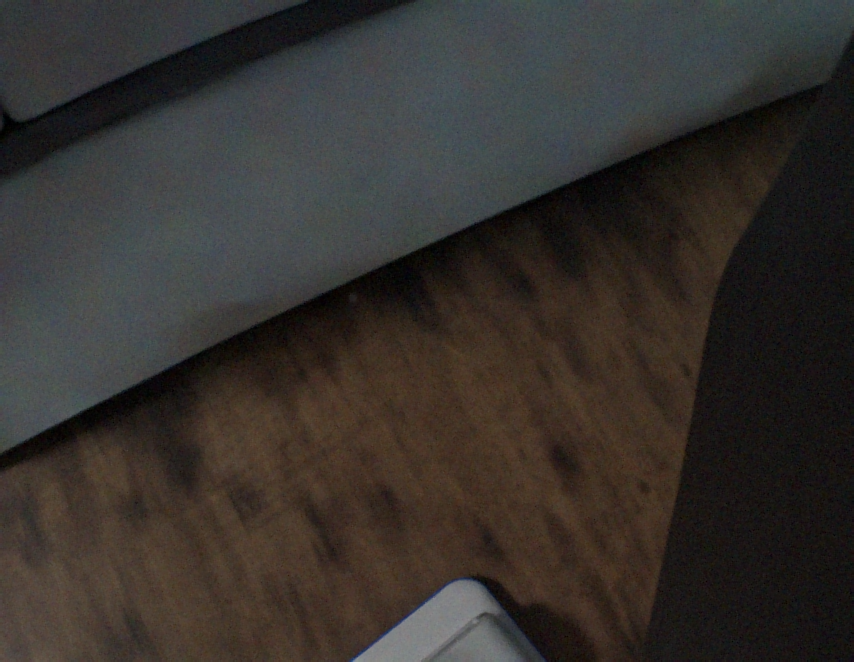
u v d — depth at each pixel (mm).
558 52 188
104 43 120
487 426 264
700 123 273
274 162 178
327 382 266
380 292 274
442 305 273
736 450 69
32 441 260
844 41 253
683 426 265
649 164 289
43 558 251
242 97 152
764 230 71
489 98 195
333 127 176
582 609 250
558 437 263
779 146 294
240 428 262
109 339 216
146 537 253
